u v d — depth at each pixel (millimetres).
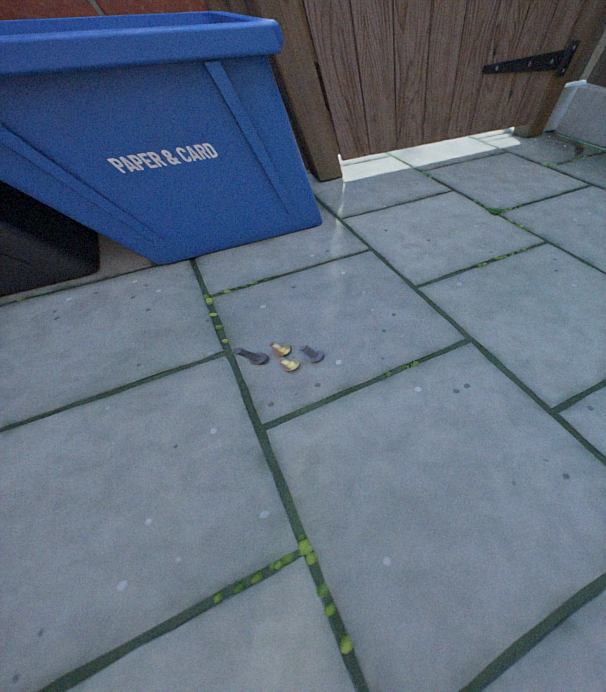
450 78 641
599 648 222
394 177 758
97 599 244
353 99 594
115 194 384
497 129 836
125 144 339
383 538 268
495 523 273
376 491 292
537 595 241
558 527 271
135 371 388
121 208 404
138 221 432
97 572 255
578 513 277
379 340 415
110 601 242
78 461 316
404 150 879
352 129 650
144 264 535
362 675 218
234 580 250
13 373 388
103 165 348
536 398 359
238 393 366
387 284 492
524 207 651
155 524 277
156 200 414
